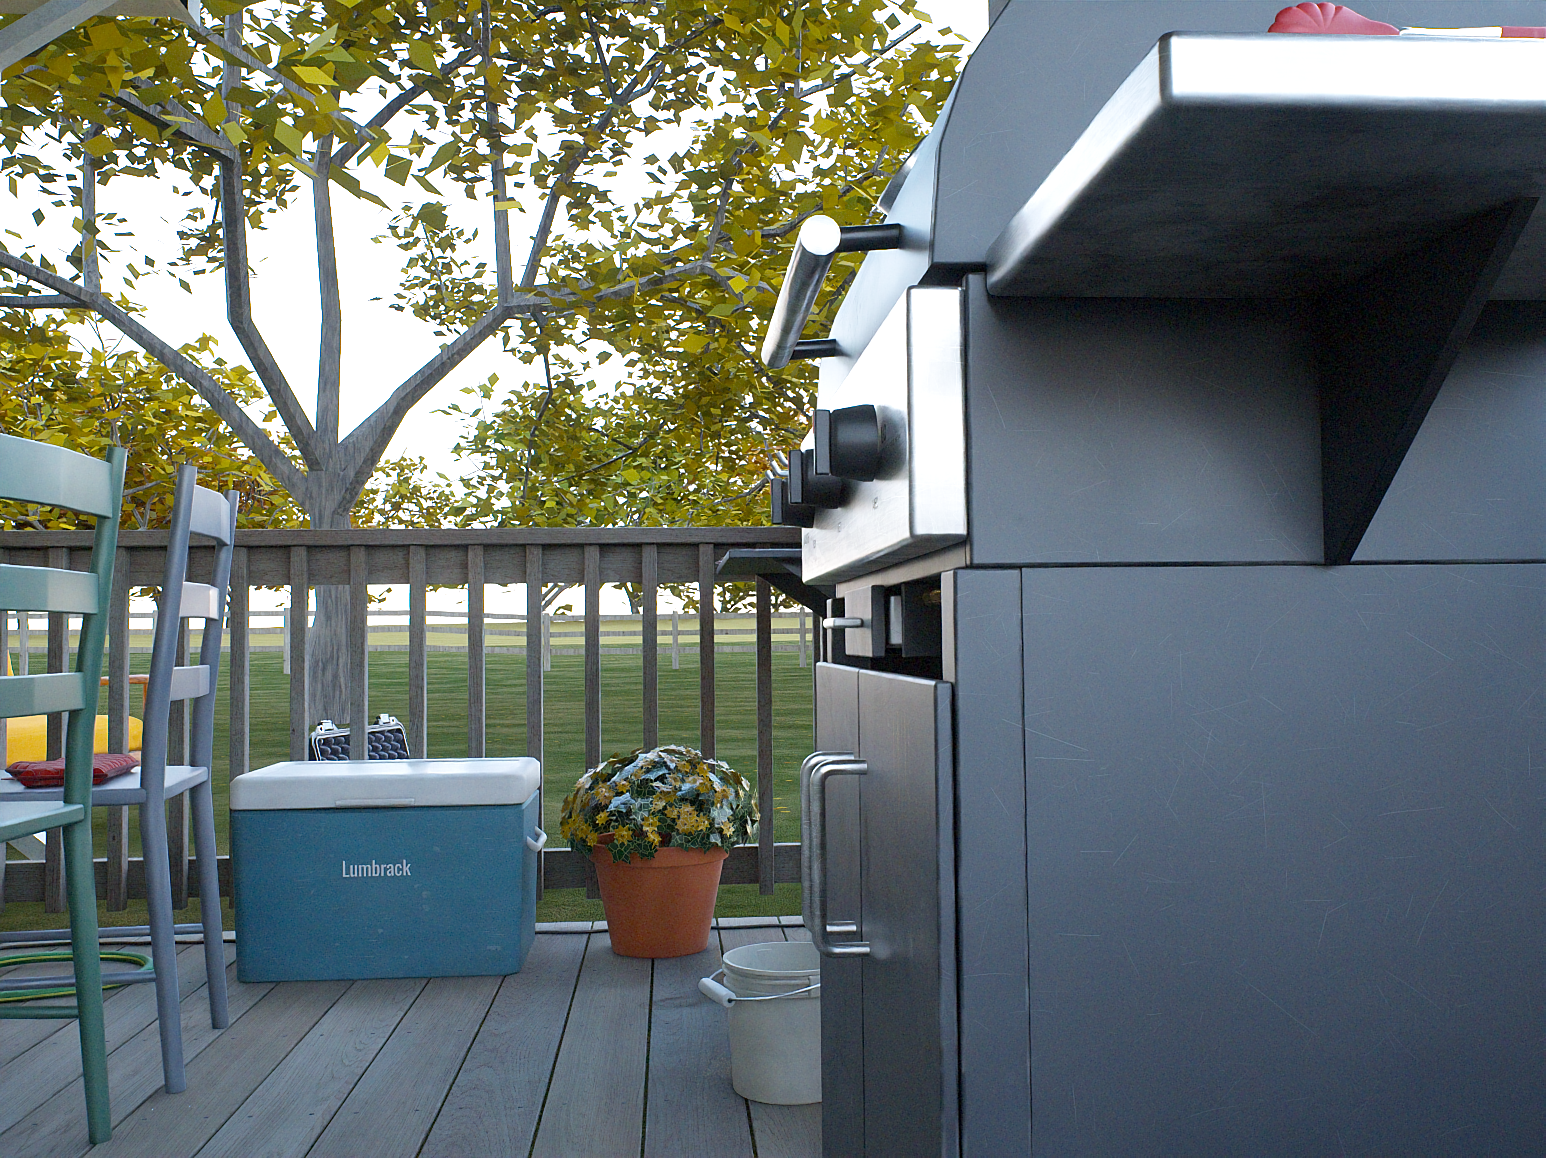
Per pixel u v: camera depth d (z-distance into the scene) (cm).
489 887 277.5
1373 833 82.2
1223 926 81.3
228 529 243.5
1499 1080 82.2
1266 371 82.7
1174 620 81.9
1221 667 82.0
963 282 82.2
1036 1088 80.1
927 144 92.5
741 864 327.5
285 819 274.6
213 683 244.3
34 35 382.8
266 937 274.1
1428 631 83.0
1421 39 52.7
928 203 84.1
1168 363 82.3
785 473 164.6
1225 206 64.2
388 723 383.0
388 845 276.1
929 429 81.0
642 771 290.1
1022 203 82.0
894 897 95.5
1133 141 55.9
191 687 223.9
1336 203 63.9
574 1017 246.6
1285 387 82.8
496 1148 183.3
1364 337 77.5
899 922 93.5
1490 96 52.7
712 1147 182.9
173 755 315.2
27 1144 186.7
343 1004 257.2
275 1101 203.2
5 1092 208.7
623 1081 210.6
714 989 201.8
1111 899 80.9
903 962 92.0
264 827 274.3
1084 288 79.1
